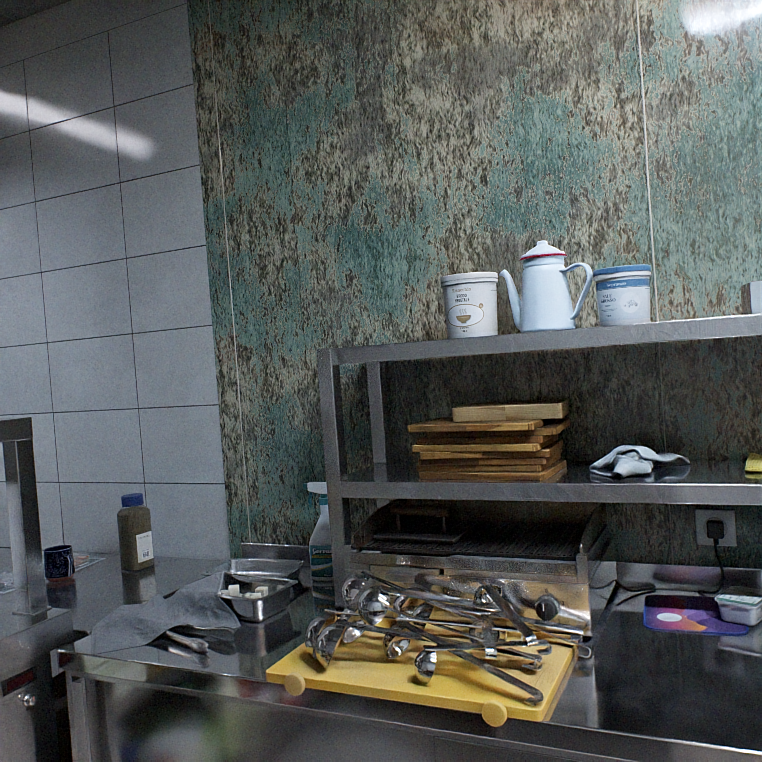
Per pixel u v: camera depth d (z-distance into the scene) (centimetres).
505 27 186.7
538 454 160.5
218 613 175.5
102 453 253.9
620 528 181.2
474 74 190.8
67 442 260.9
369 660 142.1
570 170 181.7
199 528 237.5
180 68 231.0
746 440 168.2
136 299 243.7
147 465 245.5
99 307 250.9
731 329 139.2
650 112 173.2
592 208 179.9
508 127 187.7
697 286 170.8
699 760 108.4
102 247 248.9
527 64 184.8
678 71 170.1
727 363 169.0
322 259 212.8
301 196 214.7
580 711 120.4
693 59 168.7
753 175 164.7
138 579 217.7
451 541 168.4
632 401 178.4
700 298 170.7
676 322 143.3
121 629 174.4
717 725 113.0
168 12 231.8
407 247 201.3
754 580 167.4
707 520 171.5
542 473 158.8
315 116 211.3
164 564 232.7
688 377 172.7
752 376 167.0
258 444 225.9
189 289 234.1
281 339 220.3
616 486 149.8
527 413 164.4
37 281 263.0
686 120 170.0
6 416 273.6
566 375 184.8
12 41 262.4
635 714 118.2
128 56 239.6
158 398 241.9
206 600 176.4
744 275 166.6
